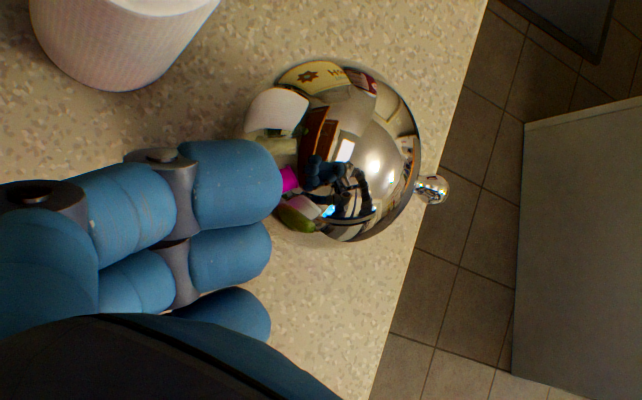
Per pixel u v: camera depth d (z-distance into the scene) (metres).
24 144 0.179
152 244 0.091
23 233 0.063
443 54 0.251
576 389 1.310
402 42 0.241
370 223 0.174
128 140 0.193
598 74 1.582
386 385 1.318
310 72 0.165
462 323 1.411
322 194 0.163
